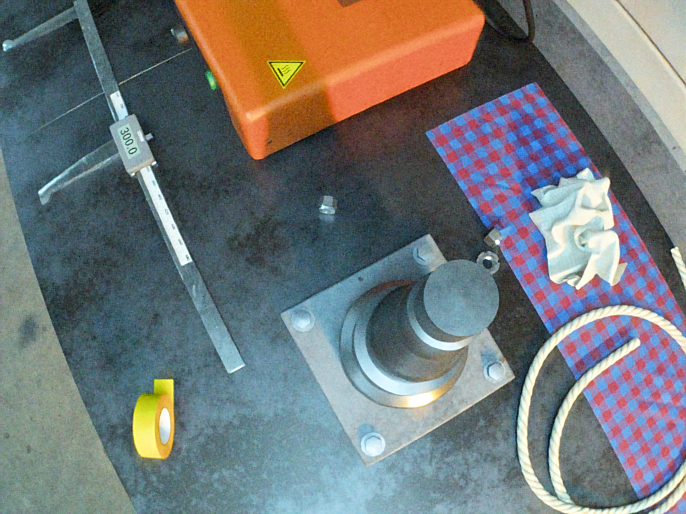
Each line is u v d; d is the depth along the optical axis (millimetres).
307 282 562
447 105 630
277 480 499
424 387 448
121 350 535
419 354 342
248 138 538
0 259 1477
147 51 649
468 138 616
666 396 525
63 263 562
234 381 529
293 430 515
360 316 467
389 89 591
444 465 506
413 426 507
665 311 556
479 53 656
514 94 637
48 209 581
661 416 518
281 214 584
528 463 497
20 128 614
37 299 1443
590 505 489
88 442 1324
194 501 489
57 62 646
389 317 365
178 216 581
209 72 554
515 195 596
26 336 1408
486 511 490
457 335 274
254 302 554
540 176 604
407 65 560
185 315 548
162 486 492
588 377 523
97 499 1274
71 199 585
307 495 495
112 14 670
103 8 674
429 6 549
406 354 355
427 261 557
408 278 553
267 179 596
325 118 577
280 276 563
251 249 571
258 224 580
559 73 646
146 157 586
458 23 544
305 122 562
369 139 614
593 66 577
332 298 545
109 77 631
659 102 526
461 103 632
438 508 492
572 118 631
